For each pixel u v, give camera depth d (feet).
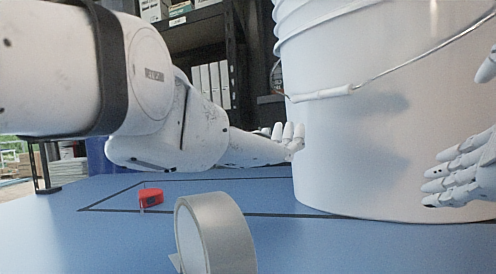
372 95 1.123
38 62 0.424
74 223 1.683
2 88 0.392
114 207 1.960
